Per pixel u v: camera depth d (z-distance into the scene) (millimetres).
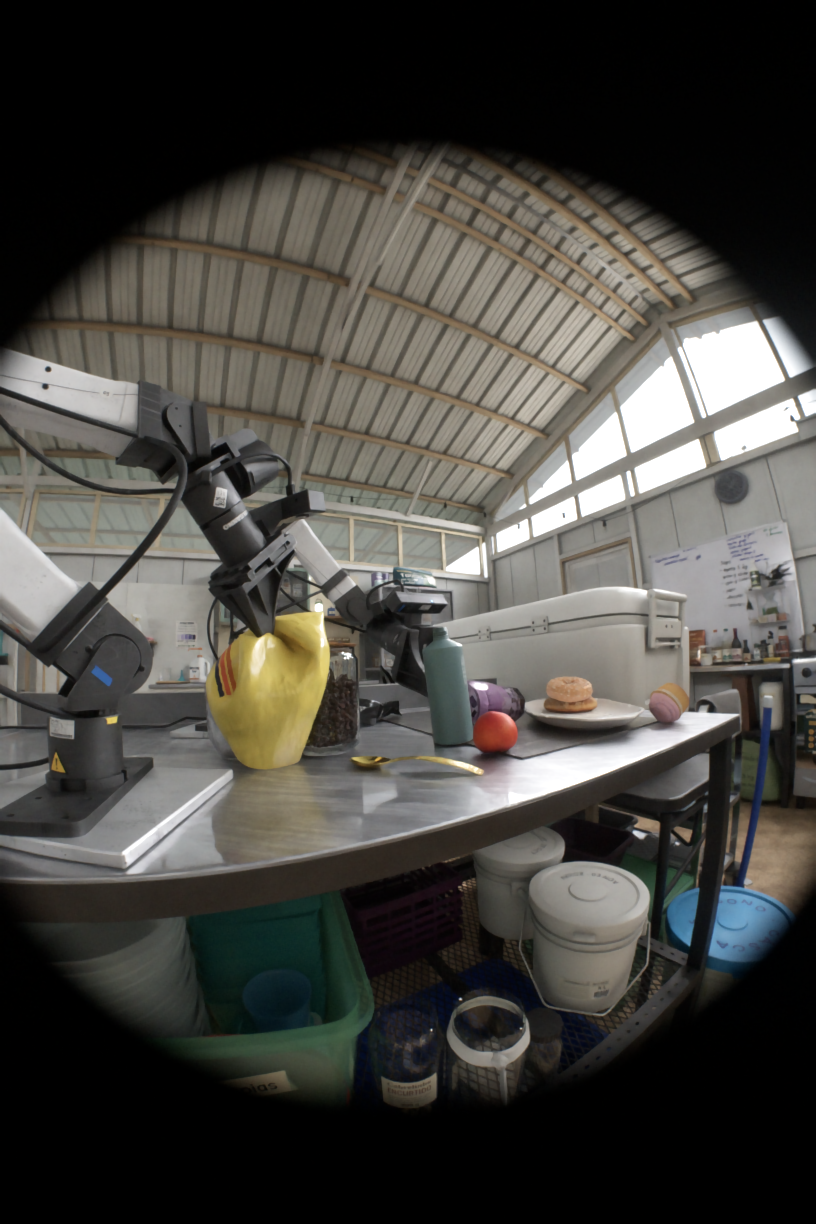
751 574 2137
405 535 5302
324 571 718
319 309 2512
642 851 1229
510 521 4742
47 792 216
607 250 2080
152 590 3271
